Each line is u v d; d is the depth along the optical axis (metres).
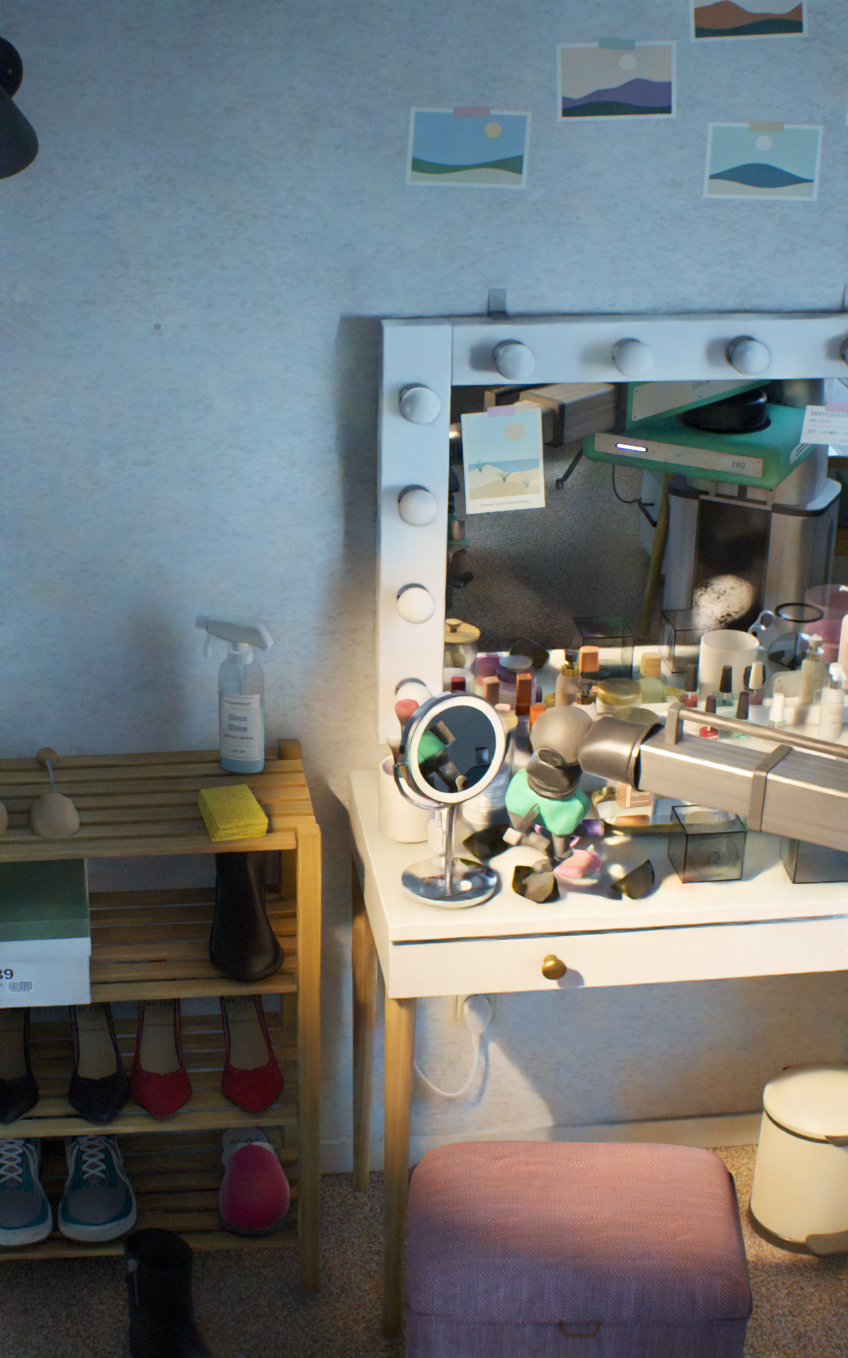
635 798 3.052
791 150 2.880
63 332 2.912
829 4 2.796
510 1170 2.854
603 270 2.936
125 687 3.150
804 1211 3.316
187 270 2.889
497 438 2.979
